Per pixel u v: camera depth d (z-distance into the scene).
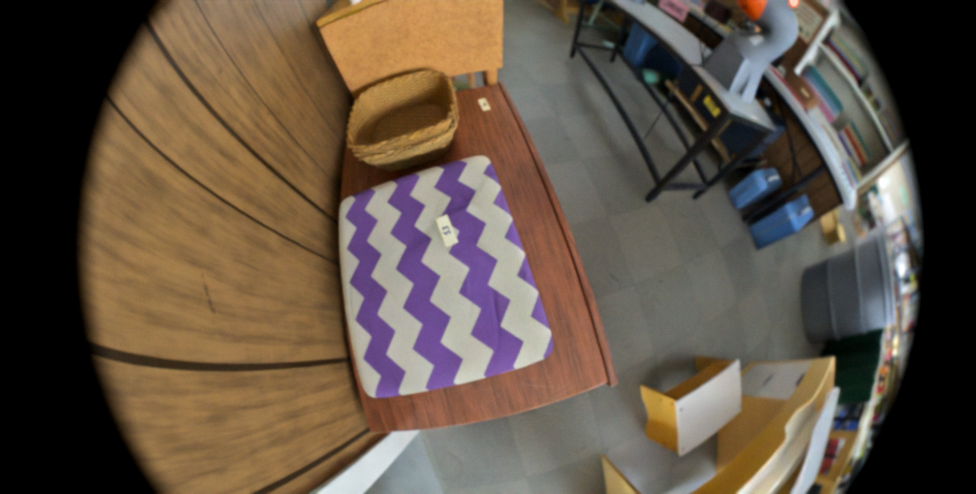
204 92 0.101
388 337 0.314
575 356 0.373
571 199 0.992
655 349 0.787
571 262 0.426
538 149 1.078
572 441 0.685
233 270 0.180
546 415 0.724
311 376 0.273
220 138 0.153
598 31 1.631
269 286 0.244
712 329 0.796
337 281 0.441
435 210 0.377
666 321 0.821
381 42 0.394
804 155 0.652
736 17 0.620
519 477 0.638
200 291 0.121
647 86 1.120
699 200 1.006
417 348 0.309
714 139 1.012
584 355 0.373
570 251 0.434
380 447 0.345
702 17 0.598
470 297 0.334
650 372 0.759
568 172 1.036
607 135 1.121
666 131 1.161
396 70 0.484
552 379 0.361
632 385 0.747
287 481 0.121
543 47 1.437
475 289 0.337
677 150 1.113
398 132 0.488
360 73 0.450
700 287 0.861
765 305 0.809
